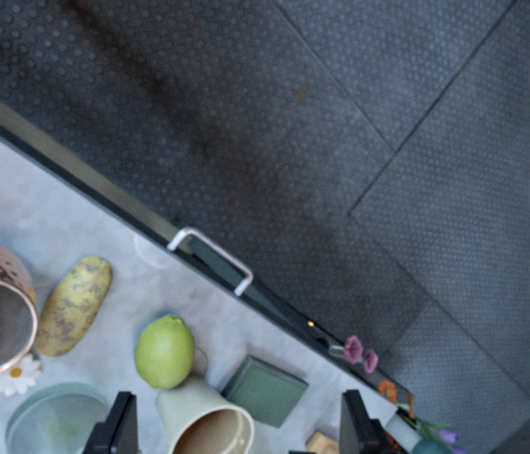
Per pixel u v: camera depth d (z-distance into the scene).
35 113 1.225
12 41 1.156
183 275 0.558
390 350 2.166
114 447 0.190
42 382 0.519
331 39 1.541
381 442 0.206
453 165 1.976
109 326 0.535
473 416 2.675
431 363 2.340
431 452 0.781
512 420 2.897
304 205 1.700
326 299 1.889
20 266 0.413
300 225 1.719
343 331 1.989
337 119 1.652
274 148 1.574
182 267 0.554
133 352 0.559
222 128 1.470
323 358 0.708
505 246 2.313
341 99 1.634
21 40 1.163
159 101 1.358
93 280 0.477
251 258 1.667
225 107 1.454
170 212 1.477
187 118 1.410
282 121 1.557
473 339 2.431
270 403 0.666
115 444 0.191
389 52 1.659
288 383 0.670
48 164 0.544
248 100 1.481
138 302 0.542
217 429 0.600
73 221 0.482
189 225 1.520
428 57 1.744
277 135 1.564
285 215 1.676
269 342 0.650
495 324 2.482
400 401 2.111
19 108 1.206
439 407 2.491
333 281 1.877
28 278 0.413
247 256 1.656
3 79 1.171
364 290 1.971
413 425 1.736
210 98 1.424
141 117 1.349
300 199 1.684
